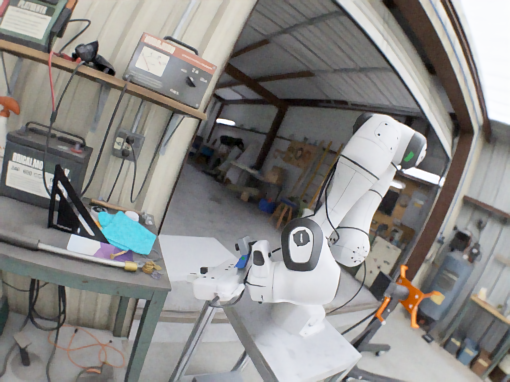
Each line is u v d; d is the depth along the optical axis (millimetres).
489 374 1705
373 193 623
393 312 3077
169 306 1637
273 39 3690
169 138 879
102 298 1055
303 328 694
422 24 1494
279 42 3711
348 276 3988
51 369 660
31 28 425
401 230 3778
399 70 1792
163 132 931
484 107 2323
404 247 3515
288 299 444
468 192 3060
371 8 1519
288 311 698
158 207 1037
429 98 2236
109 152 869
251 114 10514
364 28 1456
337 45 2977
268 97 7779
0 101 511
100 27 684
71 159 592
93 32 680
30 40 438
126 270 550
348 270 4229
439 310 2568
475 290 2552
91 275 468
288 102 7954
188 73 679
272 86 7609
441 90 3023
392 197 4283
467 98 2144
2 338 621
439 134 2511
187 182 5912
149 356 1140
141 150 924
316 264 435
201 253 2516
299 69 5505
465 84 1994
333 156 5986
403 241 3674
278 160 7939
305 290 425
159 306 577
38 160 548
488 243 2580
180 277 1988
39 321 834
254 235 4143
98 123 796
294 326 683
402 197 4087
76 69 477
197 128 979
